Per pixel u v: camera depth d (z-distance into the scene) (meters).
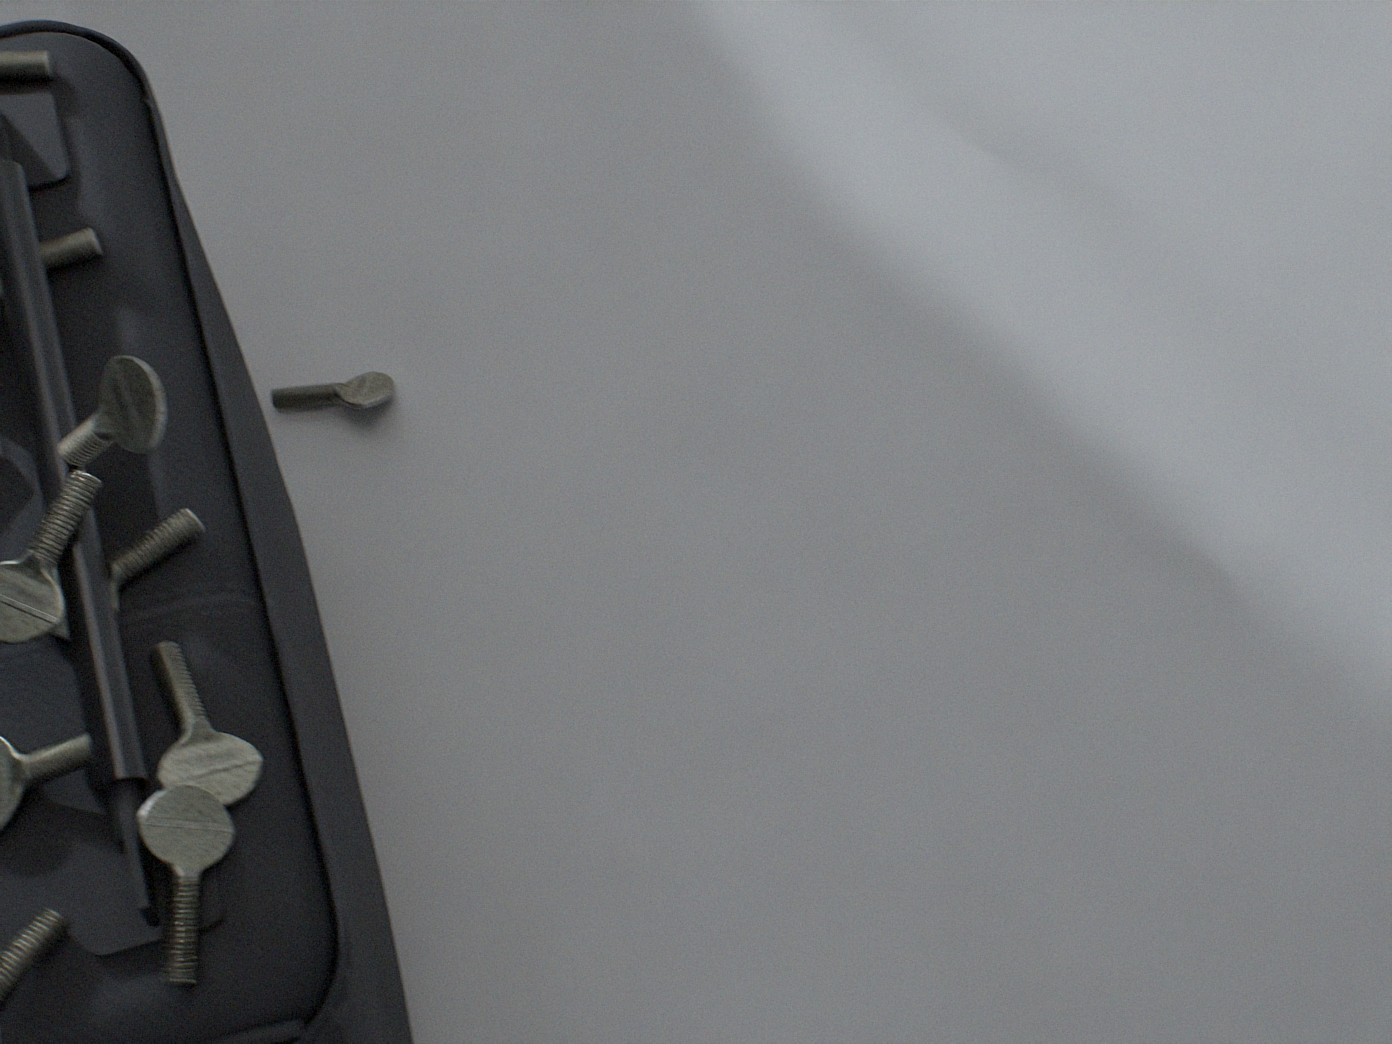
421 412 0.714
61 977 0.457
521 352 0.722
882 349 0.720
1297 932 0.641
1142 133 0.751
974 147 0.750
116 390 0.480
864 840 0.654
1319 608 0.681
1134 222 0.737
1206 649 0.676
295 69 0.768
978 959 0.639
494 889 0.650
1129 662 0.675
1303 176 0.743
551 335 0.724
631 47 0.769
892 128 0.754
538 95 0.762
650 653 0.679
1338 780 0.659
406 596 0.688
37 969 0.458
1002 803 0.658
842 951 0.641
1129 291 0.727
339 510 0.700
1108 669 0.674
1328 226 0.735
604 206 0.744
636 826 0.657
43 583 0.472
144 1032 0.453
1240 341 0.719
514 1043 0.632
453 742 0.669
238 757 0.473
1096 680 0.673
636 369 0.719
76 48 0.551
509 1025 0.634
